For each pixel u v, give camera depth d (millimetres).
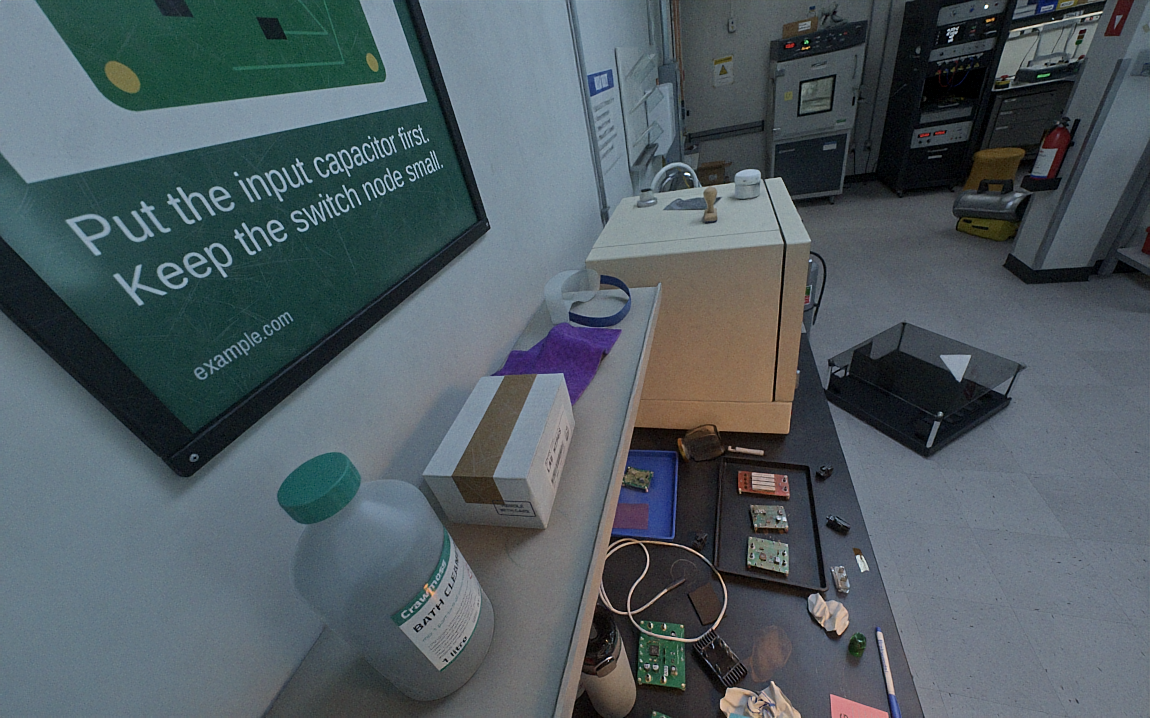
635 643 791
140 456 290
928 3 3794
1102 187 2513
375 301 476
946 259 3369
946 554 1620
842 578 782
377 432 490
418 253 554
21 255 239
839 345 2763
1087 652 1314
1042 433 1957
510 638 374
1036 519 1659
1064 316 2565
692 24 4811
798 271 851
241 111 350
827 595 793
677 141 3059
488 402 528
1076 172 2504
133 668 285
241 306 349
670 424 1185
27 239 241
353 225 456
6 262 229
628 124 1799
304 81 404
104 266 271
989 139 4185
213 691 330
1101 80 2326
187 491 315
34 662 244
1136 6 2127
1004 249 3319
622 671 627
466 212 661
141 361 288
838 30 3937
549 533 453
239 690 347
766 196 1073
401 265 524
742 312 932
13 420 238
